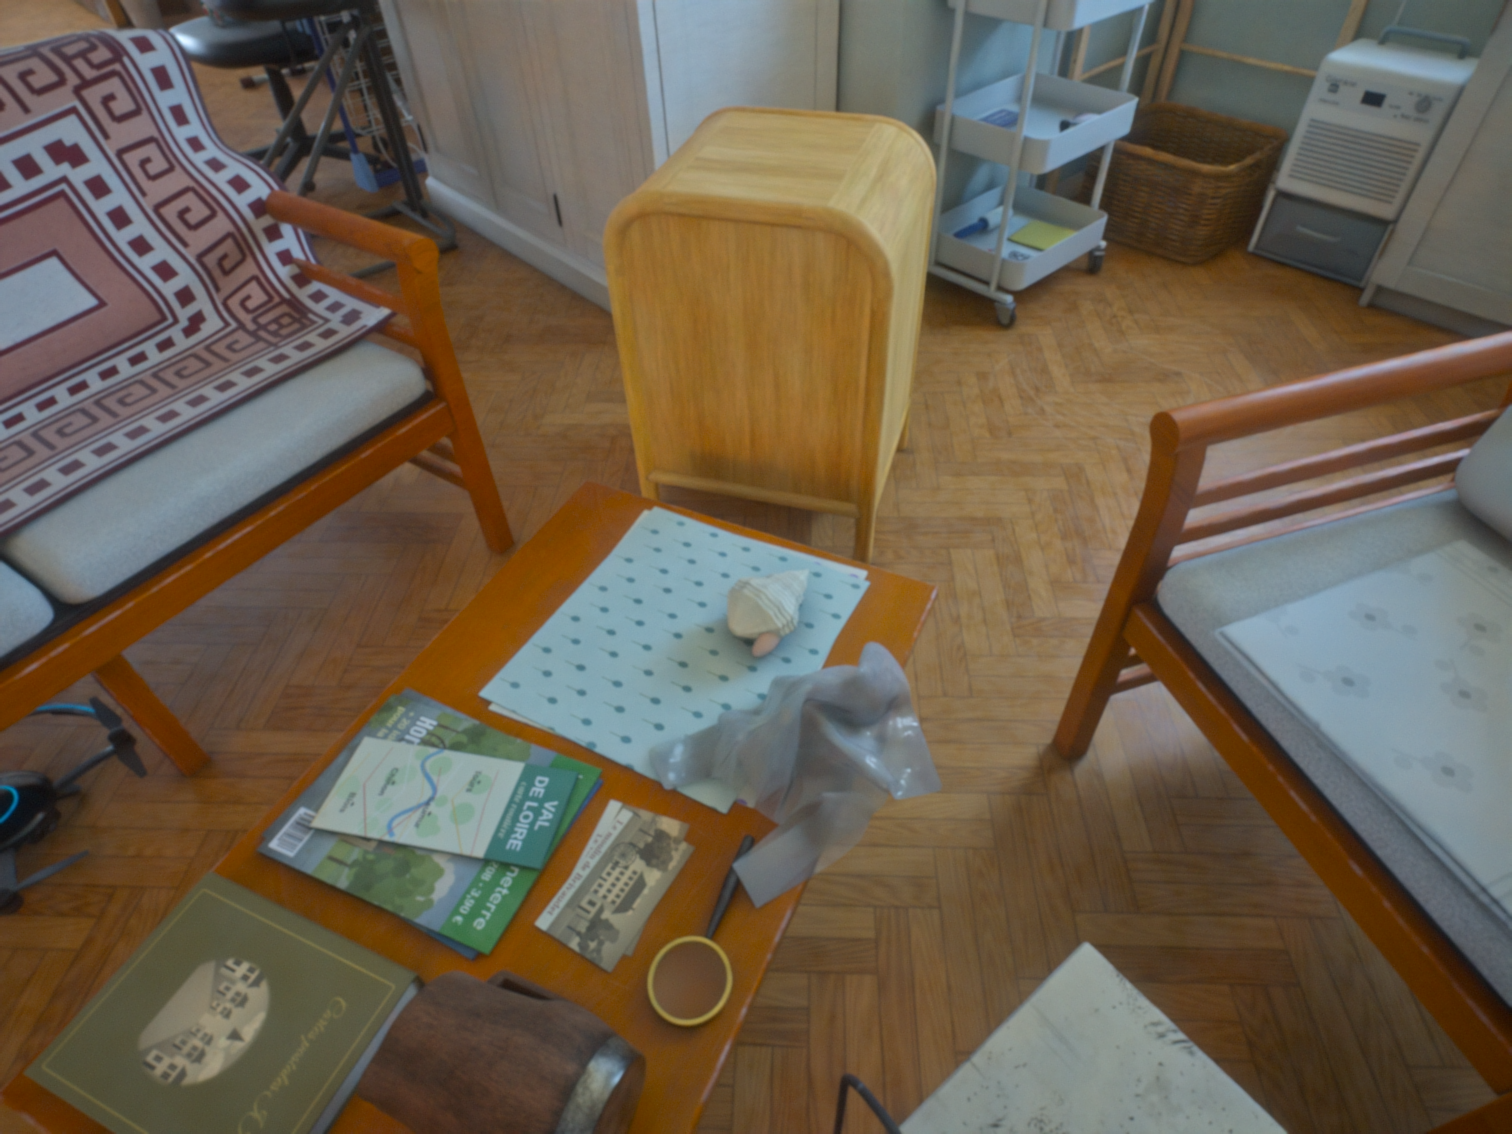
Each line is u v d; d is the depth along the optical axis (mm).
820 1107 989
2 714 1018
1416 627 880
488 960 799
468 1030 642
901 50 1932
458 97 2366
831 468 1480
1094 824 1230
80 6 4866
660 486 1782
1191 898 1152
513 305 2334
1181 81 2681
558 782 915
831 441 1440
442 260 2534
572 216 2217
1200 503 978
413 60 2455
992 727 1349
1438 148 1952
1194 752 1310
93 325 1230
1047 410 1943
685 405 1477
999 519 1689
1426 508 1037
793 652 1047
